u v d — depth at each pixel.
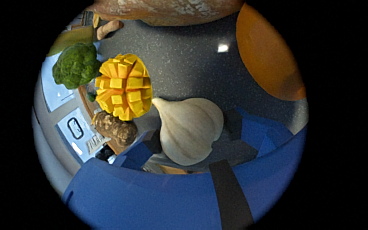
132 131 0.174
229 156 0.092
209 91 0.069
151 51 0.073
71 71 0.076
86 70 0.106
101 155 0.654
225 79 0.055
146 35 0.063
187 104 0.051
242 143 0.072
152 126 0.151
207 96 0.072
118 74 0.081
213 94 0.068
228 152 0.090
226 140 0.084
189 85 0.076
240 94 0.053
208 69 0.058
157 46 0.067
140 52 0.080
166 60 0.072
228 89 0.058
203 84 0.068
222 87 0.060
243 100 0.054
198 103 0.054
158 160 0.220
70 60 0.060
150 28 0.056
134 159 0.057
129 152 0.055
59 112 0.457
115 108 0.084
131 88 0.084
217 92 0.065
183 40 0.053
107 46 0.100
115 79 0.067
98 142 0.397
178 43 0.057
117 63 0.071
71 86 0.091
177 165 0.161
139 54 0.082
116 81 0.068
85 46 0.076
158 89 0.098
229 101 0.062
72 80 0.086
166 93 0.095
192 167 0.133
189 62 0.063
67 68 0.063
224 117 0.051
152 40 0.064
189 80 0.073
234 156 0.087
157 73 0.086
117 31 0.071
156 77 0.090
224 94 0.062
